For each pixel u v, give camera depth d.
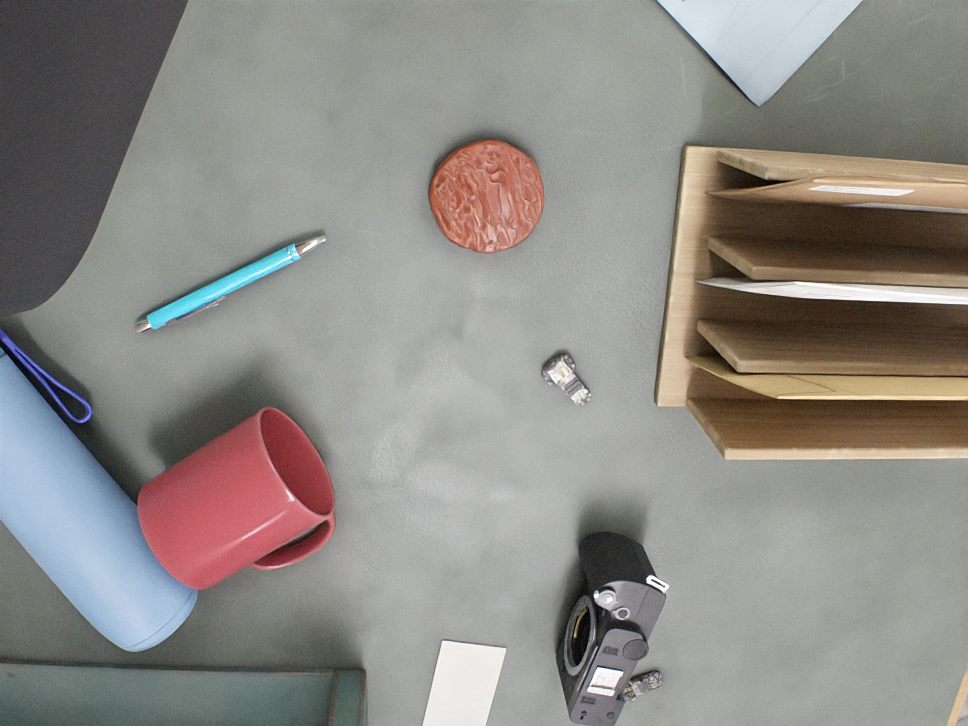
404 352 0.562
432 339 0.561
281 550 0.600
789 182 0.418
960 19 0.515
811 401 0.580
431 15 0.493
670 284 0.552
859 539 0.642
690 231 0.539
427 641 0.641
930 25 0.515
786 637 0.668
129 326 0.541
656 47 0.509
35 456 0.501
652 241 0.550
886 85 0.526
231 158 0.512
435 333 0.559
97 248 0.523
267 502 0.501
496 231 0.524
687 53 0.511
